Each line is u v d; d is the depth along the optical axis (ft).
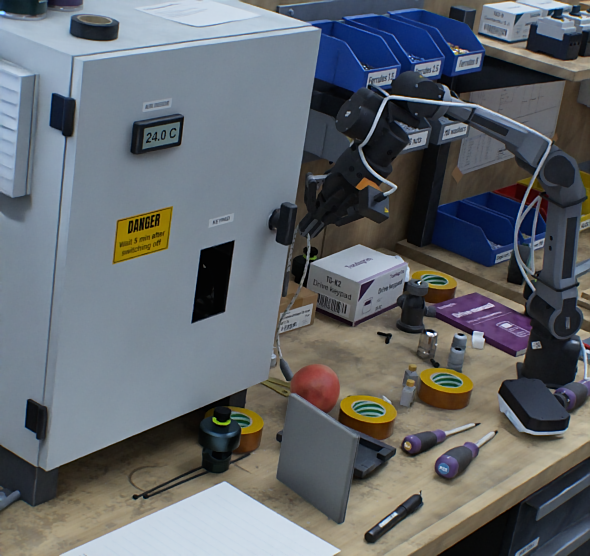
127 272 5.906
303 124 6.510
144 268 5.983
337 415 7.296
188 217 6.093
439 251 9.720
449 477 6.813
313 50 6.371
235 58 5.965
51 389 5.815
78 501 6.209
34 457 5.977
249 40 5.996
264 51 6.101
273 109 6.294
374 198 6.888
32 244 5.688
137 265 5.941
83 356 5.875
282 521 6.272
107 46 5.504
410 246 9.728
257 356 6.886
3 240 5.796
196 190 6.071
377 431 7.084
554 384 7.979
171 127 5.738
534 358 7.941
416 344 8.249
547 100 10.806
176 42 5.735
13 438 6.039
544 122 10.896
